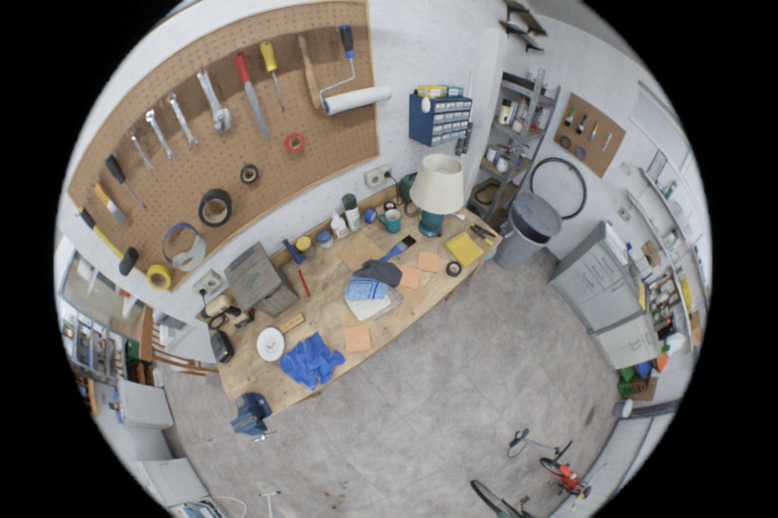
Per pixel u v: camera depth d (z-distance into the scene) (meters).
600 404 0.730
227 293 0.719
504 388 1.191
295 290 0.800
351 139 0.638
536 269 1.743
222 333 0.652
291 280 0.827
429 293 0.765
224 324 0.714
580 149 0.831
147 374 0.930
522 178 1.614
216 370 1.196
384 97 0.476
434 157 0.670
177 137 0.225
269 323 0.722
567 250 1.534
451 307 1.621
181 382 1.140
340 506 0.654
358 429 1.126
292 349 0.661
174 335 0.646
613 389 0.736
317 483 0.801
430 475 0.849
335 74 0.410
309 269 0.852
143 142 0.135
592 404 0.788
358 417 1.183
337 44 0.305
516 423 0.989
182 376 1.186
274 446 0.976
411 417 1.166
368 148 0.717
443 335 1.500
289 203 0.699
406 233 0.928
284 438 1.037
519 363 1.282
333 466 0.924
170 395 0.985
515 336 1.416
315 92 0.389
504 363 1.308
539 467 0.616
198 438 0.789
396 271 0.791
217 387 1.214
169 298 0.487
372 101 0.471
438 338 1.491
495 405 1.126
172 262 0.387
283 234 0.785
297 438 1.052
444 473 0.844
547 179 1.372
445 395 1.239
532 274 1.717
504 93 0.877
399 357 1.433
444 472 0.850
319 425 1.136
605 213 0.914
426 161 0.678
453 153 1.123
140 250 0.282
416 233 0.925
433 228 0.871
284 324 0.709
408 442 1.049
